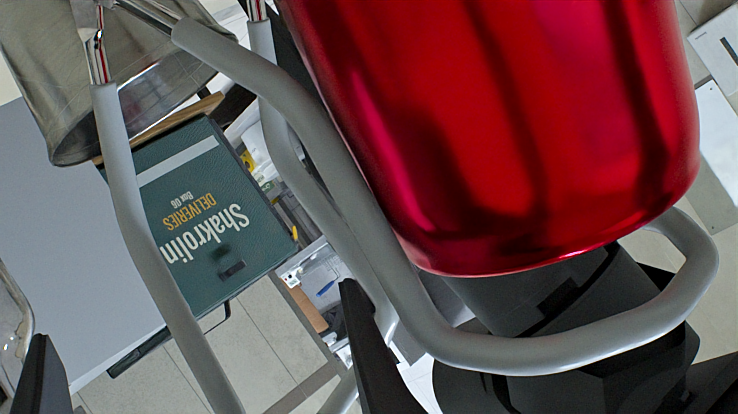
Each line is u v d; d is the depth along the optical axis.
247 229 2.546
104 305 1.823
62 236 1.831
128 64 0.291
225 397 0.223
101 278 1.849
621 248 0.355
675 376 0.339
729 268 4.103
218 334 2.960
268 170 4.902
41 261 1.769
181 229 2.440
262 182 5.206
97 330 1.783
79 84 0.293
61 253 1.810
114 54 0.292
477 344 0.171
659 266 4.227
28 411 0.164
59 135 0.298
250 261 2.513
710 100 3.826
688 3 3.712
